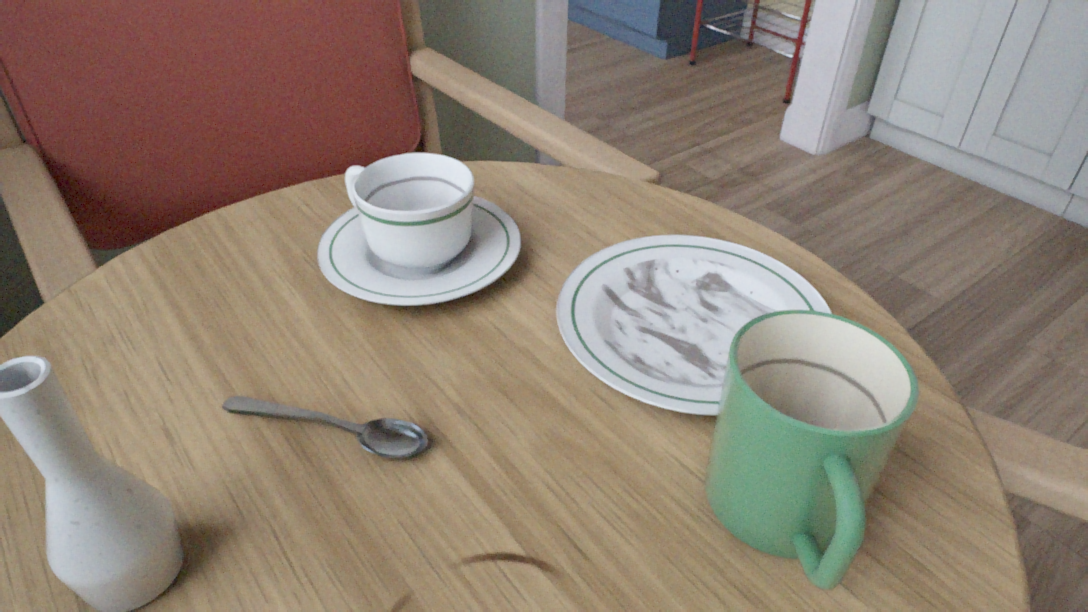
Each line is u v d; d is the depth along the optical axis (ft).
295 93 3.080
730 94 8.675
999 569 1.182
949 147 7.200
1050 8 5.943
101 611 1.108
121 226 2.906
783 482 1.074
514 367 1.530
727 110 8.325
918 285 5.814
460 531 1.224
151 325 1.619
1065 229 6.479
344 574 1.160
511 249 1.769
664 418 1.425
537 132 2.803
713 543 1.212
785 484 1.075
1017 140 6.513
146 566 1.064
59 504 0.984
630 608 1.123
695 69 9.268
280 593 1.134
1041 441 1.619
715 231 1.941
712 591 1.146
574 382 1.499
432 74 3.276
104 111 2.697
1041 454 1.591
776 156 7.476
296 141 3.179
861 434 0.987
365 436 1.364
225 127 2.967
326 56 3.100
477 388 1.482
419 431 1.362
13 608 1.110
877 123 7.700
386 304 1.686
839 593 1.146
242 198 3.161
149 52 2.699
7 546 1.191
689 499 1.279
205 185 3.027
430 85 3.341
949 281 5.860
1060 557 3.946
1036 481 1.556
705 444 1.376
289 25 2.958
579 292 1.643
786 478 1.067
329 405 1.440
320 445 1.362
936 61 6.806
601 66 9.305
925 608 1.129
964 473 1.331
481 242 1.803
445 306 1.683
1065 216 6.612
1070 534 4.058
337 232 1.816
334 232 1.817
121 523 1.027
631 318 1.633
